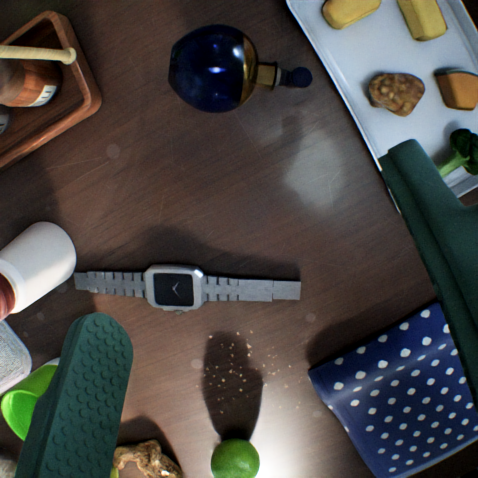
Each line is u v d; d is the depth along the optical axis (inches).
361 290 13.91
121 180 13.27
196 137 12.71
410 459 16.04
